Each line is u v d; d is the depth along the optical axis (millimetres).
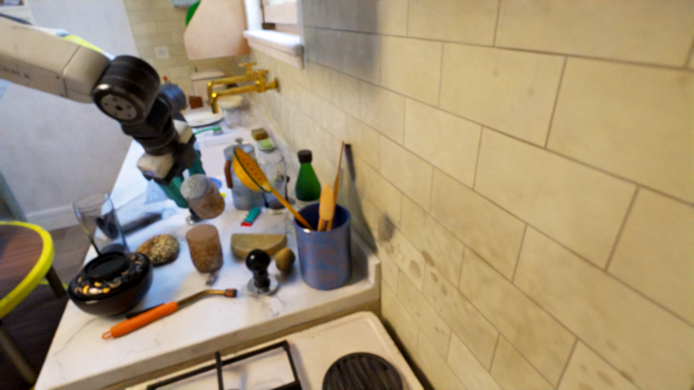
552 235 306
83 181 2616
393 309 689
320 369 608
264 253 691
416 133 477
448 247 463
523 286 351
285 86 1147
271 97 1423
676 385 235
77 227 2673
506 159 337
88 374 571
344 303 708
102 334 628
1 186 2368
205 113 1910
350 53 620
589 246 275
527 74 295
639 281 245
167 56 2454
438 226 475
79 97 479
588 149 260
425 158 469
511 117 320
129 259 696
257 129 1589
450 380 534
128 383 604
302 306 680
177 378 584
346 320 695
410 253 570
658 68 209
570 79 261
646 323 246
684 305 222
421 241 528
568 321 309
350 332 674
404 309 639
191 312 680
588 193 267
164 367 618
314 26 764
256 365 621
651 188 226
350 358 606
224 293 702
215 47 1608
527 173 317
